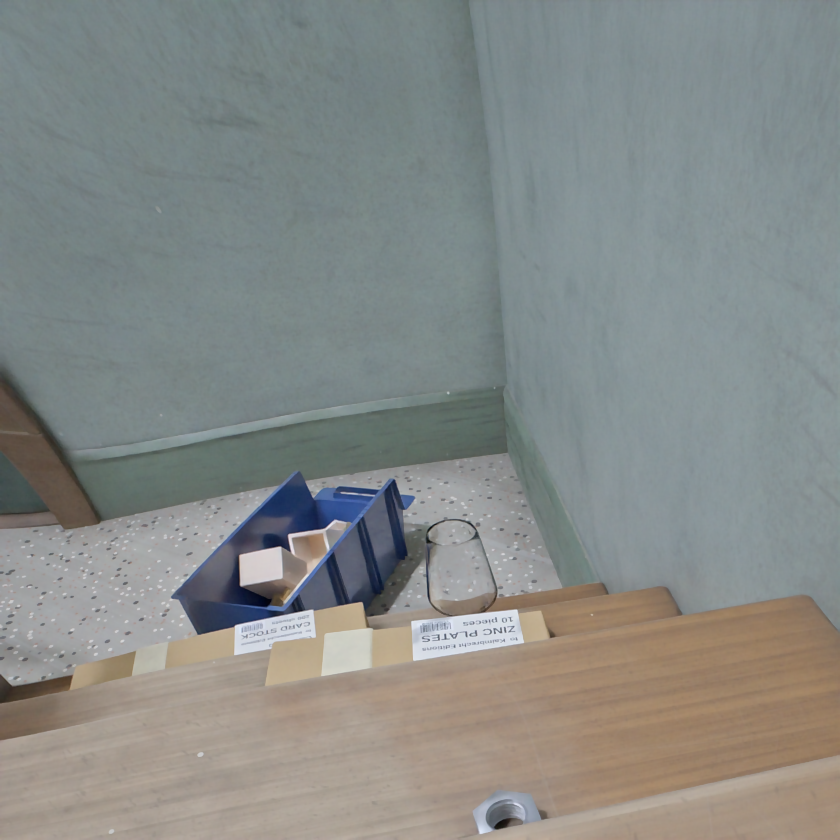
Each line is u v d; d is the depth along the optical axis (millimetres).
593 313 835
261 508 1240
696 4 473
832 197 359
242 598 1234
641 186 600
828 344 398
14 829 345
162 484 1523
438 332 1476
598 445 948
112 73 1149
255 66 1152
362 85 1175
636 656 436
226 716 398
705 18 463
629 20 574
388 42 1160
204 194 1212
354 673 423
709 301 531
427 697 410
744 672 427
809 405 435
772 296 442
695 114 485
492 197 1302
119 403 1388
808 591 488
